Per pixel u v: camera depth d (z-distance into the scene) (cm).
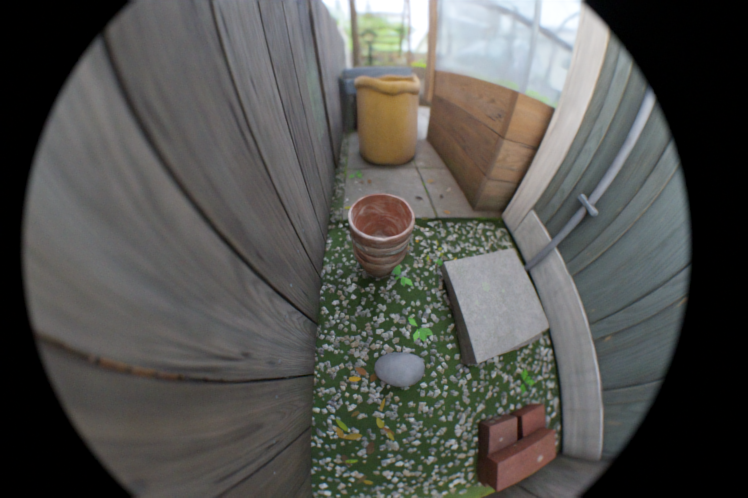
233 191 17.2
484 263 48.7
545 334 38.8
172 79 6.2
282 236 30.2
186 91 8.0
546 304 41.2
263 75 18.7
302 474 19.5
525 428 20.7
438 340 45.5
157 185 8.0
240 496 5.9
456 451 25.6
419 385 38.9
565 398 21.9
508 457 15.2
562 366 28.1
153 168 7.4
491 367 37.9
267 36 15.9
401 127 75.4
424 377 40.0
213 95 11.2
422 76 155.0
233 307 16.6
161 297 8.3
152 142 6.8
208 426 8.4
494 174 55.6
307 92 39.4
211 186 13.8
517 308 39.0
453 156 83.6
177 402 6.8
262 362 20.0
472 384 36.2
